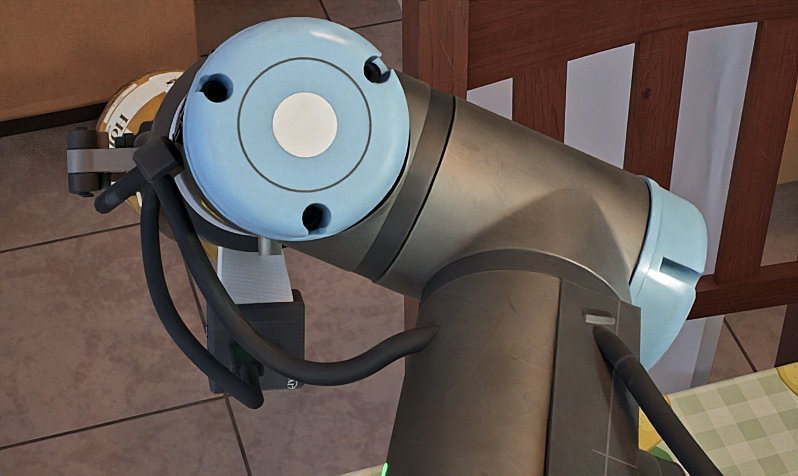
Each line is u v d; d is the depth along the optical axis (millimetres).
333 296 2131
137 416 1986
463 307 445
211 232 574
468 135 471
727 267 1370
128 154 630
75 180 626
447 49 1103
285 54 440
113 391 2013
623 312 450
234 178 438
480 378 423
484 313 440
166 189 488
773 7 1202
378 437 1969
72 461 1937
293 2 2573
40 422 1977
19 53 2168
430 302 460
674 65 1215
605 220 474
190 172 476
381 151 445
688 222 487
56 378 2026
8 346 2061
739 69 1364
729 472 1015
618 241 473
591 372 429
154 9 2185
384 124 445
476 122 476
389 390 2021
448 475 403
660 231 479
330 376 454
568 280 449
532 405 416
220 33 2514
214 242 575
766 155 1301
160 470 1930
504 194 467
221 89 453
